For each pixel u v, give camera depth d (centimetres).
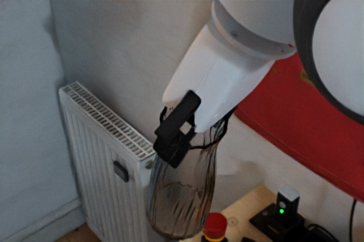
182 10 98.2
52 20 150.8
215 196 120.2
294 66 63.1
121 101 138.4
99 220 168.9
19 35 146.2
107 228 164.8
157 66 115.0
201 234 89.7
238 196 112.0
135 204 136.6
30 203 182.1
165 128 41.3
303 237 84.5
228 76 38.1
